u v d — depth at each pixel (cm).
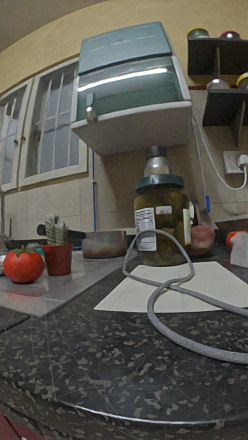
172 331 7.7
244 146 56.3
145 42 42.8
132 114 43.5
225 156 54.8
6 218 83.3
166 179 26.0
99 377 5.3
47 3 70.4
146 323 9.7
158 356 6.4
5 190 86.4
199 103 60.9
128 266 29.1
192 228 31.3
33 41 94.6
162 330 8.1
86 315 11.1
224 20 56.3
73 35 82.3
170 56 42.0
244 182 51.5
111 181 68.9
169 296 13.8
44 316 10.6
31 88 88.9
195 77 61.8
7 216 83.2
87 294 15.6
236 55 45.4
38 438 8.9
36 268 21.4
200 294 12.2
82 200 71.8
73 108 48.2
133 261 34.0
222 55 47.3
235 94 39.9
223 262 24.9
